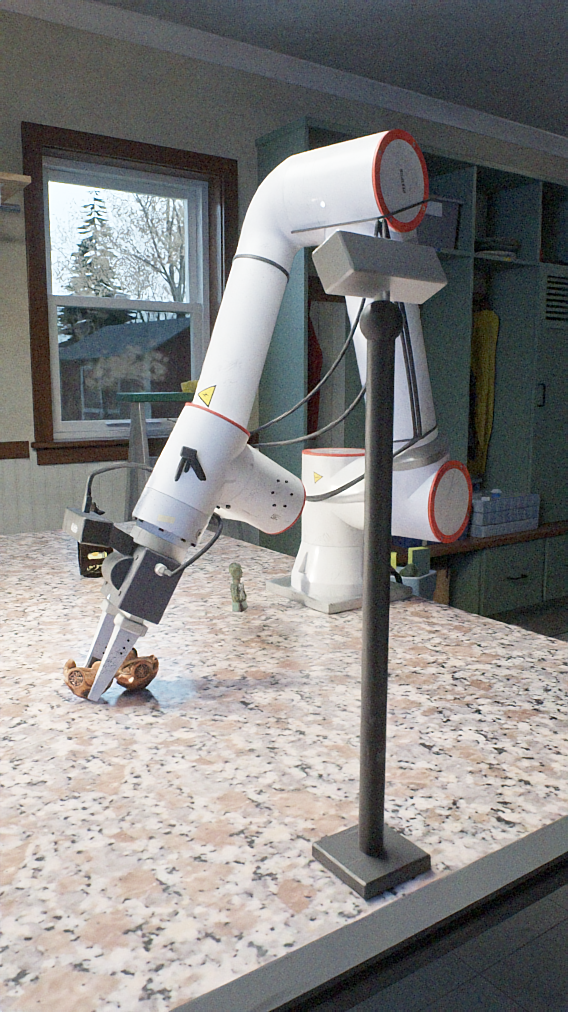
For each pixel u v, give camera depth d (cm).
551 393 378.6
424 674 89.8
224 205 301.9
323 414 341.0
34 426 271.9
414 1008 143.2
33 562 146.4
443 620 110.4
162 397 263.2
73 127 267.0
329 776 66.3
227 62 295.3
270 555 152.5
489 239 347.8
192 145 292.9
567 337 380.2
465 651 97.5
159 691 84.8
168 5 263.3
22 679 88.1
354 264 43.9
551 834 59.3
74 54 263.9
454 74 322.9
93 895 50.6
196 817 60.0
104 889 51.2
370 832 52.8
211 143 297.2
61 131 263.2
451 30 282.0
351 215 92.3
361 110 335.0
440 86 336.3
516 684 86.7
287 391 304.9
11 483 271.1
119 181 293.4
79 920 48.2
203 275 313.6
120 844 56.4
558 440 386.5
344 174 90.6
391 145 89.7
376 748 51.8
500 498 357.1
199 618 111.4
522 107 361.2
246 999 44.1
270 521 92.1
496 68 316.2
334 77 320.5
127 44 273.7
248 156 306.9
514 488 385.3
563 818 60.0
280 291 102.1
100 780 65.6
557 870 62.9
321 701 82.2
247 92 303.0
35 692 84.4
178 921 48.2
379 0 259.9
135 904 49.7
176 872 53.1
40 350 269.1
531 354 369.7
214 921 48.2
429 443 105.1
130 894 50.7
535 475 378.7
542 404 370.3
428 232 326.8
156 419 311.1
